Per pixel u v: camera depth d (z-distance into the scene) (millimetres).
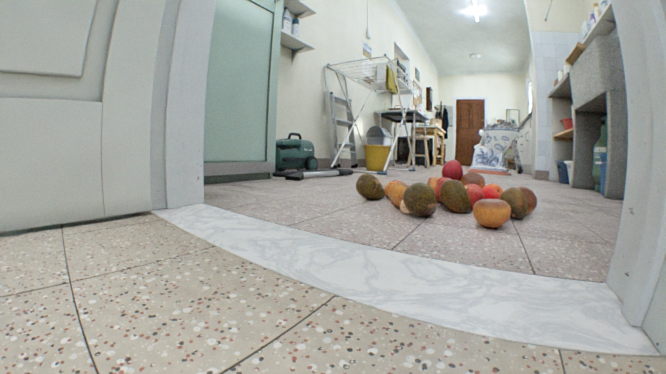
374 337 171
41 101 276
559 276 230
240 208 604
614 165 825
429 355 147
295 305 215
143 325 156
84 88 348
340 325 187
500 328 163
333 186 1101
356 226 484
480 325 172
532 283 227
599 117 1210
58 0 256
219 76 1009
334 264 308
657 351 72
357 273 284
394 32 3934
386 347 159
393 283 258
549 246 333
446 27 4491
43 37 255
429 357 145
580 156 1329
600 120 1207
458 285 244
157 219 456
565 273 234
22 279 158
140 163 457
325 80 2342
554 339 133
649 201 121
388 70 1906
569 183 1566
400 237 418
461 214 594
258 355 148
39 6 230
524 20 3489
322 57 2334
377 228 472
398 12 4101
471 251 343
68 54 303
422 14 4149
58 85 304
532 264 275
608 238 332
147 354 128
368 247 370
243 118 1145
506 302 199
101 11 337
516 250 332
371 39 3197
